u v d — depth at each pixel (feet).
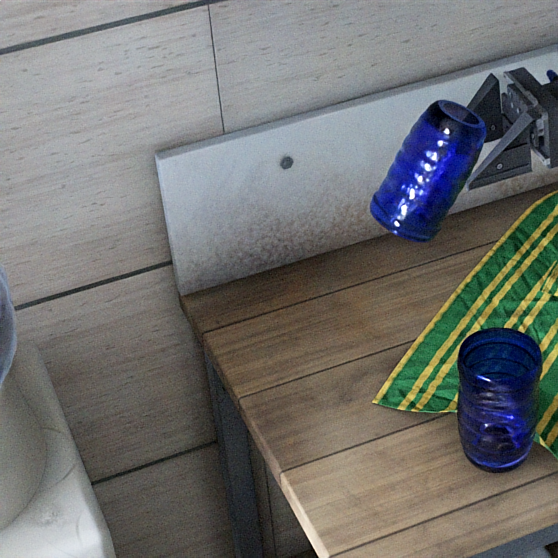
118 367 5.149
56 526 3.827
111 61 4.337
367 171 4.972
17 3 4.087
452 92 4.908
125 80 4.401
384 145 4.930
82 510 3.870
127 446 5.427
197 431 5.539
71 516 3.854
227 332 4.786
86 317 4.937
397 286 4.932
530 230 5.150
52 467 4.024
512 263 4.988
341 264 5.068
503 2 4.835
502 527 3.957
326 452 4.257
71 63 4.284
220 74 4.535
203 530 5.938
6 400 3.816
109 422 5.306
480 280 4.918
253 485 5.678
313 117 4.729
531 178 5.341
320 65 4.678
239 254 4.965
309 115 4.742
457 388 4.450
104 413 5.266
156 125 4.555
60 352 4.988
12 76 4.228
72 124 4.420
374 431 4.319
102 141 4.506
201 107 4.584
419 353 4.610
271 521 6.097
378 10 4.637
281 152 4.757
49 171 4.494
